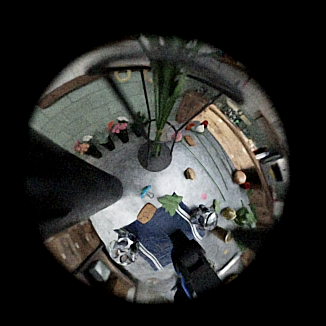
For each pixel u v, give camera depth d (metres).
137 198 0.207
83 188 0.055
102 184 0.100
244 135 0.603
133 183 0.221
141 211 0.182
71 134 0.545
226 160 0.305
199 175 0.253
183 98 1.022
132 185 0.219
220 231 0.135
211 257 0.125
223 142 0.882
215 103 0.855
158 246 0.154
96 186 0.082
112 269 0.354
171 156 0.260
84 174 0.063
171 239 0.155
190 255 0.068
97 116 0.651
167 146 0.273
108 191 0.116
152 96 0.826
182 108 1.227
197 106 0.918
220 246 0.144
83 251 0.289
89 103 0.439
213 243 0.154
